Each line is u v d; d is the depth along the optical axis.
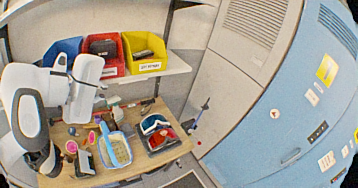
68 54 0.401
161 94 1.050
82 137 0.543
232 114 0.823
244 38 0.632
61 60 0.192
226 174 0.890
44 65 0.236
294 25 0.335
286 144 0.443
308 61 0.310
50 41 0.334
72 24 0.370
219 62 0.848
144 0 0.494
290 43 0.393
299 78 0.373
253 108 0.649
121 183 0.841
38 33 0.259
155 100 0.944
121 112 0.680
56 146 0.412
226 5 0.659
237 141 0.778
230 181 0.845
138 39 0.573
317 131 0.264
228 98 0.836
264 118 0.585
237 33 0.664
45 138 0.106
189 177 1.187
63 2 0.270
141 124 0.673
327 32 0.156
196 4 0.420
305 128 0.342
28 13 0.149
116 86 0.749
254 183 0.615
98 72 0.276
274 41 0.471
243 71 0.698
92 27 0.444
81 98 0.252
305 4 0.209
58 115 0.579
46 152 0.260
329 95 0.210
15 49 0.171
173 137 0.606
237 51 0.700
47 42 0.324
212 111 0.998
